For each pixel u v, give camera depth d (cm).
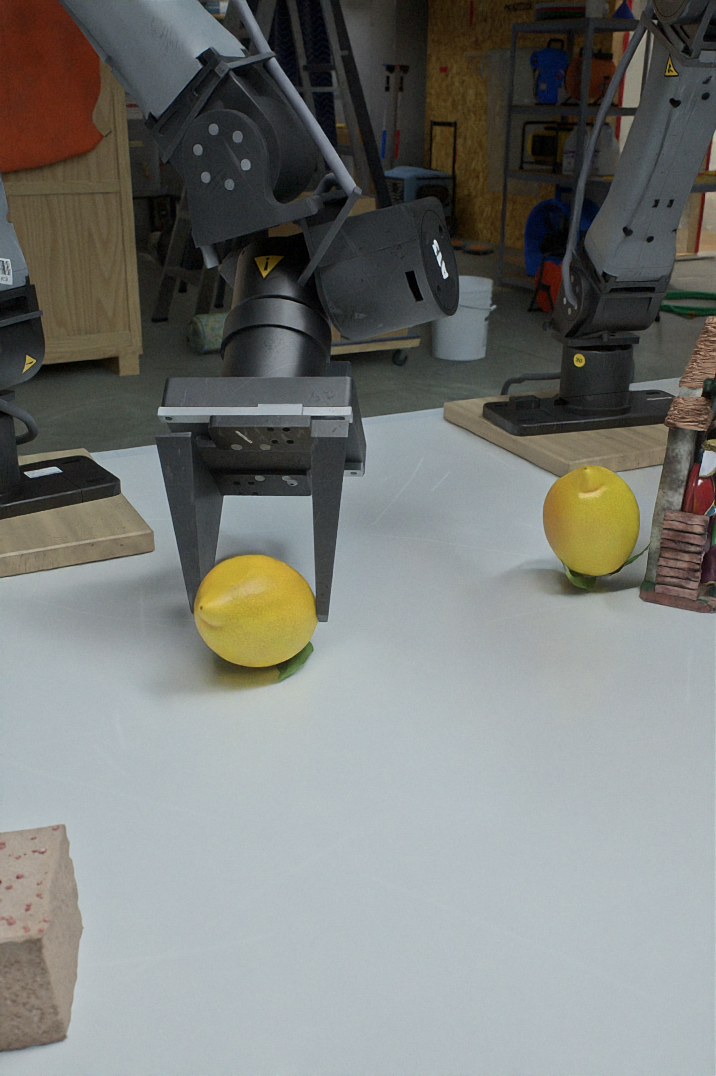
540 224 674.1
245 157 55.1
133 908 40.2
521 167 677.8
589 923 39.8
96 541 69.0
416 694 54.8
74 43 419.1
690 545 62.6
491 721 52.5
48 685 55.2
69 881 37.5
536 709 53.6
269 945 38.6
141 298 654.0
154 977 37.1
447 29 919.0
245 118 54.7
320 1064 33.9
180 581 67.1
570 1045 34.7
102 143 439.5
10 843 36.5
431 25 938.1
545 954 38.3
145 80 56.4
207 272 535.5
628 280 85.9
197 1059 34.0
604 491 62.1
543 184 845.8
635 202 81.5
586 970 37.7
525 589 66.6
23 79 411.4
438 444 94.0
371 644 59.7
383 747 50.3
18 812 45.5
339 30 615.8
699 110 75.5
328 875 42.1
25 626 61.2
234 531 74.8
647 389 112.5
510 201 885.7
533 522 77.1
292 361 56.6
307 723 52.2
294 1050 34.4
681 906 40.7
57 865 35.8
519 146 863.1
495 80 874.8
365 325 58.0
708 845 44.0
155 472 86.2
